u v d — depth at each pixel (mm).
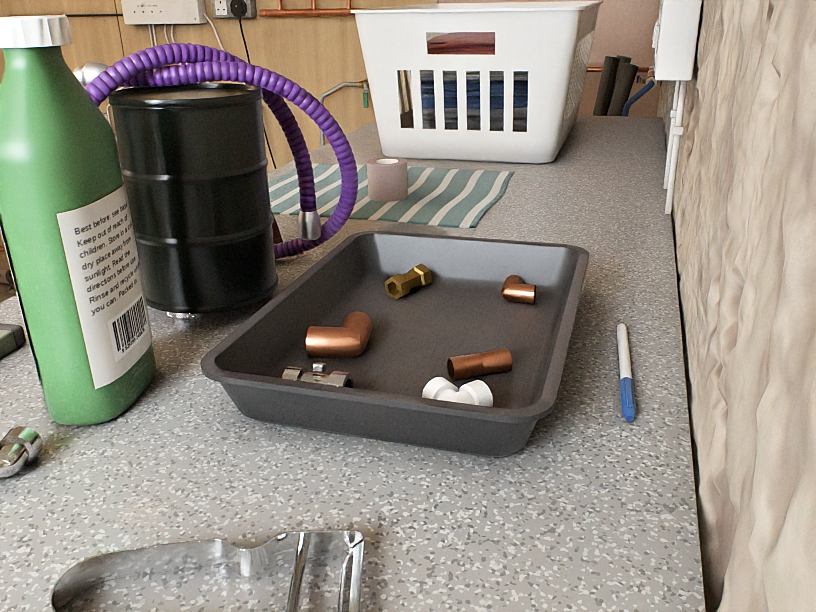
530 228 877
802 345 230
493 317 632
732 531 348
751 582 273
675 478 427
